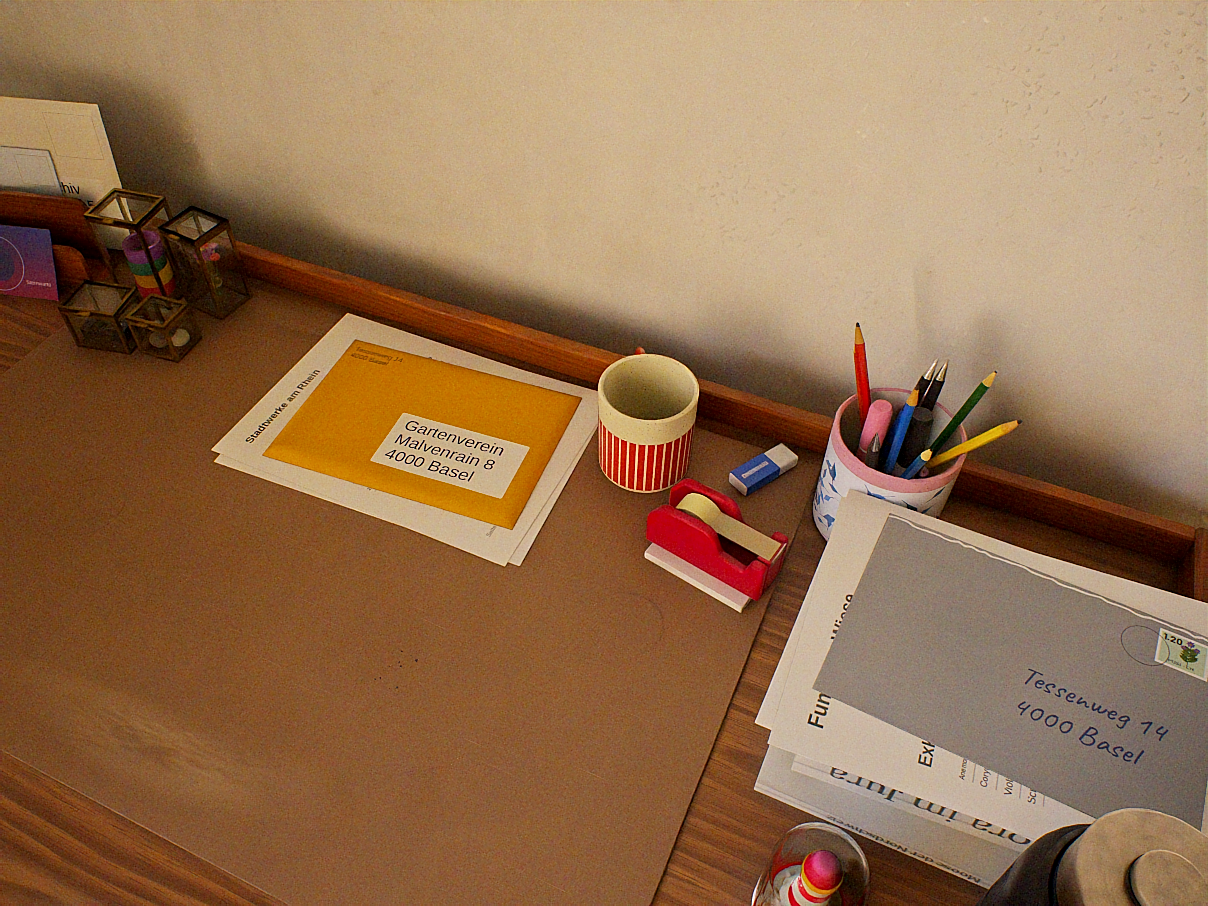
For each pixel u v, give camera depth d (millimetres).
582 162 864
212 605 743
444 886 602
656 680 701
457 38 829
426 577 762
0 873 607
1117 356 776
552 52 800
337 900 596
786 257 843
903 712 592
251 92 972
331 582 758
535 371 928
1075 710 593
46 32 1035
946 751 576
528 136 869
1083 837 390
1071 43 634
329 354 937
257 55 935
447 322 941
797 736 583
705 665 710
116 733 670
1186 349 747
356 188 1004
